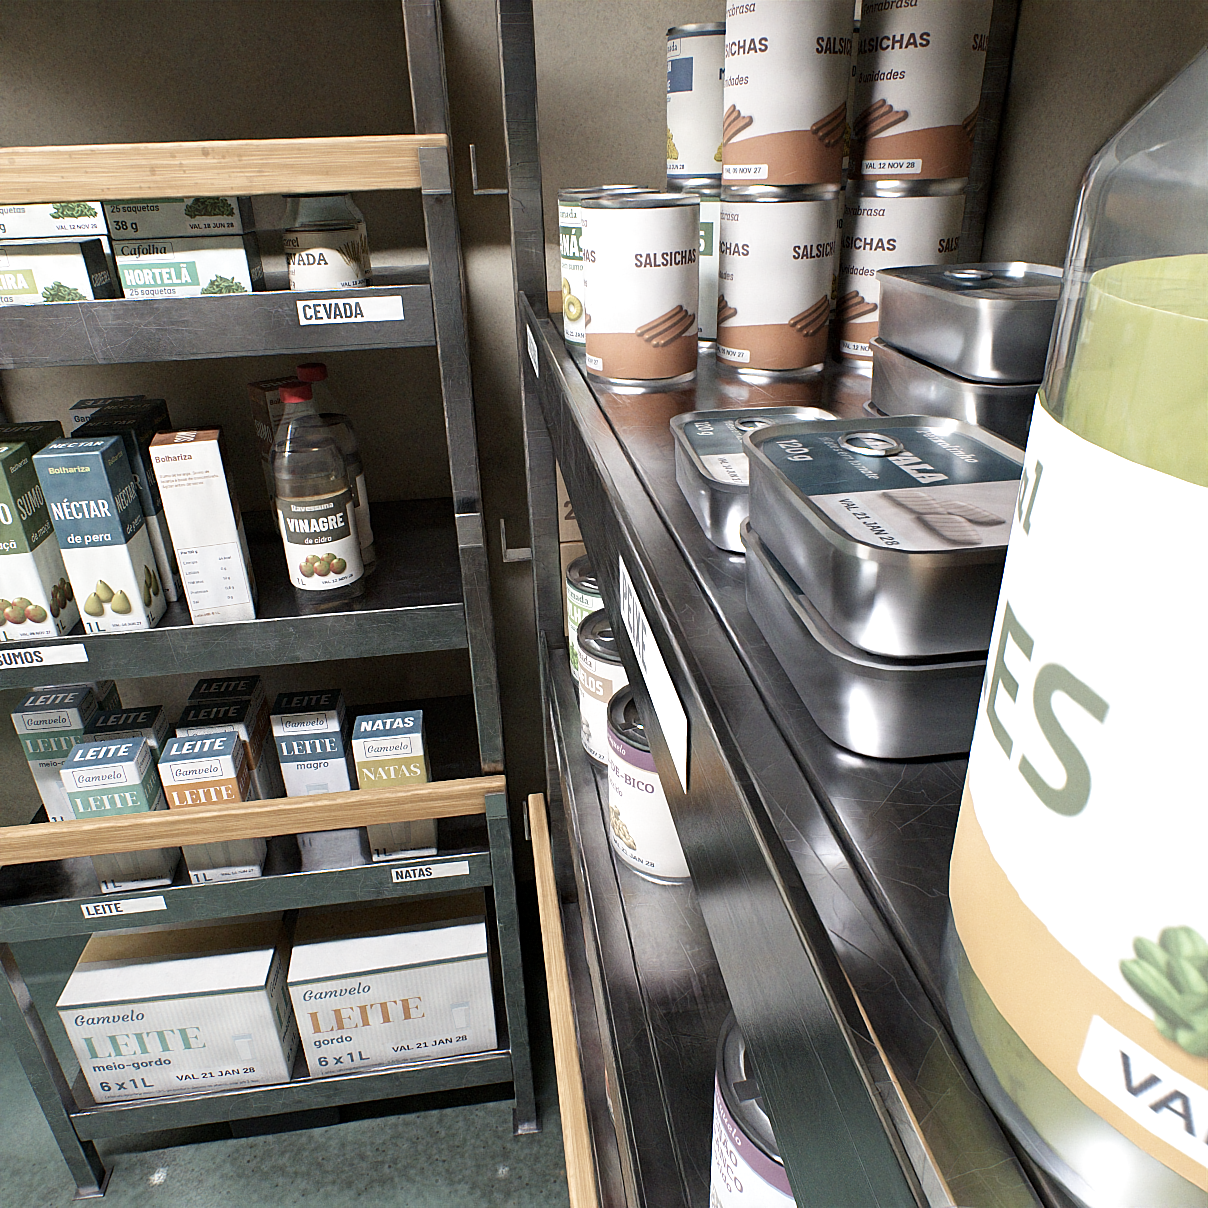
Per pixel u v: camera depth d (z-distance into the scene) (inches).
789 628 9.67
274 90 46.59
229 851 46.49
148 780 45.50
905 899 7.12
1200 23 23.47
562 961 34.47
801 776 8.59
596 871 26.87
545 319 32.77
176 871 48.26
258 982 50.77
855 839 7.75
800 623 9.00
